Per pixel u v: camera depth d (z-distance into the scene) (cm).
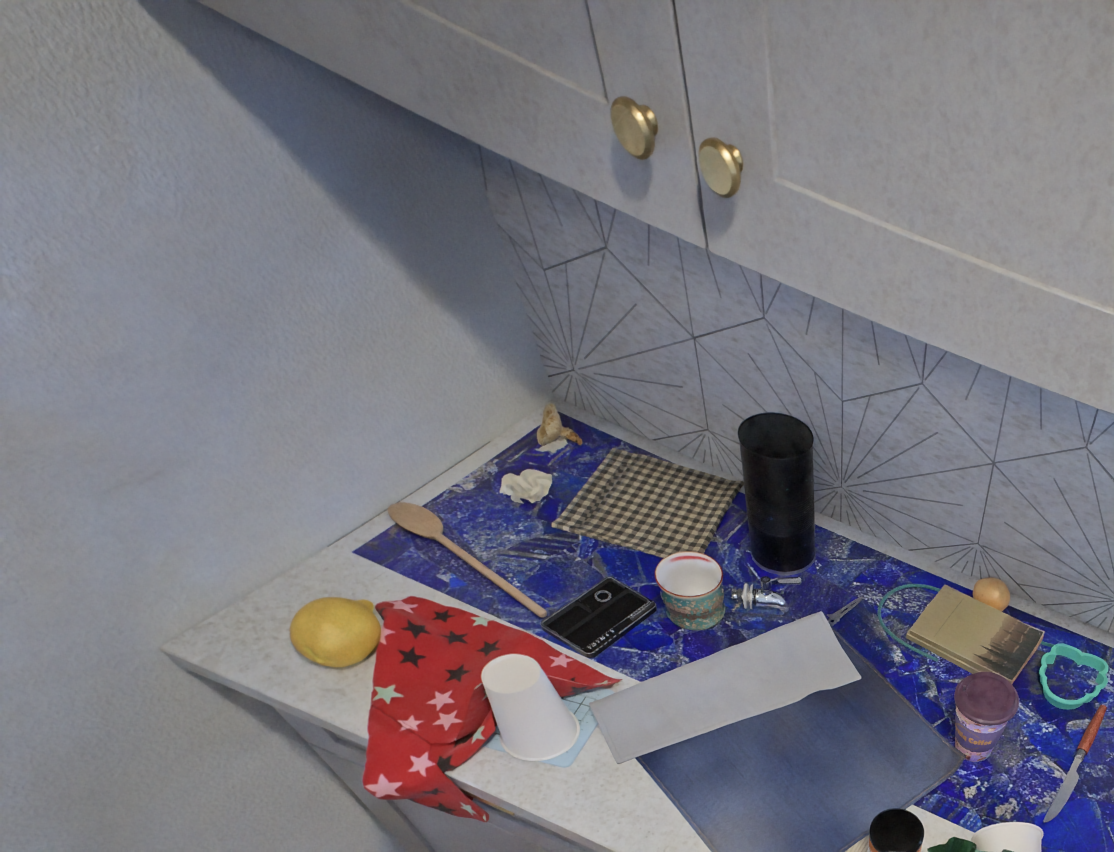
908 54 60.2
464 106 76.9
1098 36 55.4
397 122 108.4
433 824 132.7
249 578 111.6
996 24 57.1
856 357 113.1
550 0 68.4
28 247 86.2
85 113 86.7
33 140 84.6
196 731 114.0
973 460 116.9
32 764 101.5
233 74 94.3
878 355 111.5
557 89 72.1
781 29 62.5
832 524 135.5
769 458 110.5
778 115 66.3
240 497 107.2
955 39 58.5
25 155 84.5
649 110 69.6
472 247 121.4
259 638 108.6
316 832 136.4
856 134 64.8
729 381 125.0
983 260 67.0
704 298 116.8
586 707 108.8
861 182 66.9
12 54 82.5
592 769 104.0
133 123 89.3
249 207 98.4
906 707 115.6
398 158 109.6
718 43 64.3
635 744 106.6
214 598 109.2
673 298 118.9
